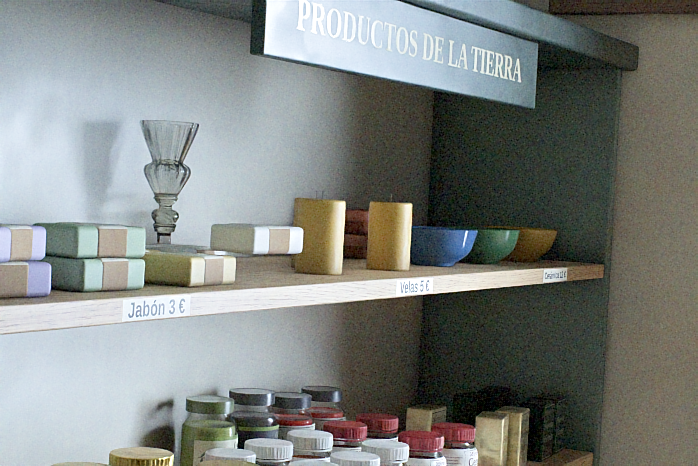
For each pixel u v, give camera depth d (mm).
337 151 2212
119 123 1734
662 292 2376
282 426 1992
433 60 1730
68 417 1683
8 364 1587
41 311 1144
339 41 1525
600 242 2369
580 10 2408
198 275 1397
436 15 1730
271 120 2038
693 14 2352
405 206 1845
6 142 1563
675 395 2367
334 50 1516
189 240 1878
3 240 1154
